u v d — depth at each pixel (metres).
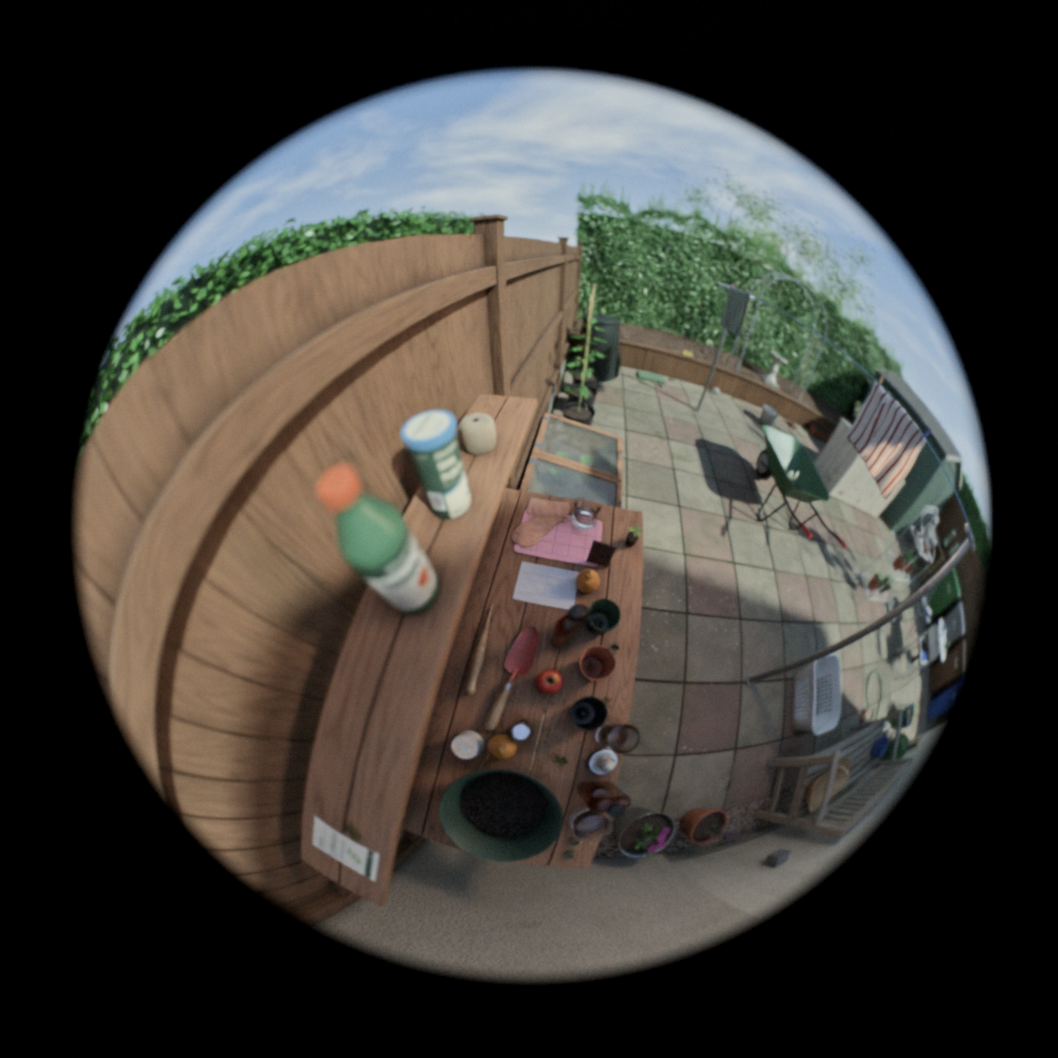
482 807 0.461
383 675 0.351
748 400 3.433
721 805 0.859
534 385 1.876
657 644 1.558
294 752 0.272
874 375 2.076
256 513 0.255
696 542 1.977
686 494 2.255
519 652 0.736
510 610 0.813
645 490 2.269
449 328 0.626
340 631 0.453
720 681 1.376
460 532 0.497
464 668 0.711
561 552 0.920
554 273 1.702
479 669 0.689
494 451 0.619
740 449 2.690
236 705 0.185
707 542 1.976
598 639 0.760
